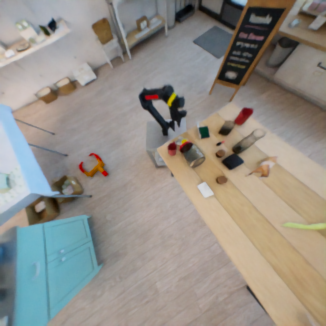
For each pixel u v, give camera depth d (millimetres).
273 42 1929
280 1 1105
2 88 2347
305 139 1463
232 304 1106
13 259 796
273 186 711
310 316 541
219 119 925
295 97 1662
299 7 1552
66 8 2000
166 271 1255
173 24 2677
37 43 1905
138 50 2684
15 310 709
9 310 706
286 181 710
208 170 805
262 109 1687
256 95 1779
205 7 2604
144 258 1326
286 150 766
